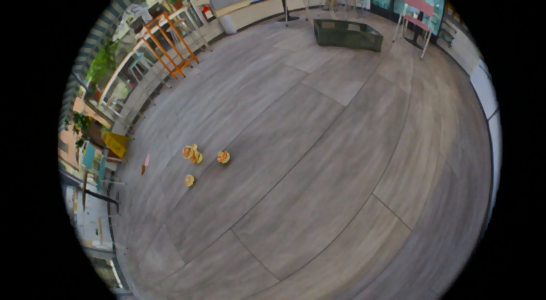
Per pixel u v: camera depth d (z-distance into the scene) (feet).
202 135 2.193
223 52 3.986
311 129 1.755
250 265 1.156
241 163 1.772
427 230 0.691
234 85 2.609
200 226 1.487
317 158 1.576
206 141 2.103
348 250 1.026
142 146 2.955
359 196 1.268
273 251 1.208
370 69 2.046
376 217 1.100
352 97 1.835
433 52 2.130
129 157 3.188
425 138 1.228
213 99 2.588
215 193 1.665
